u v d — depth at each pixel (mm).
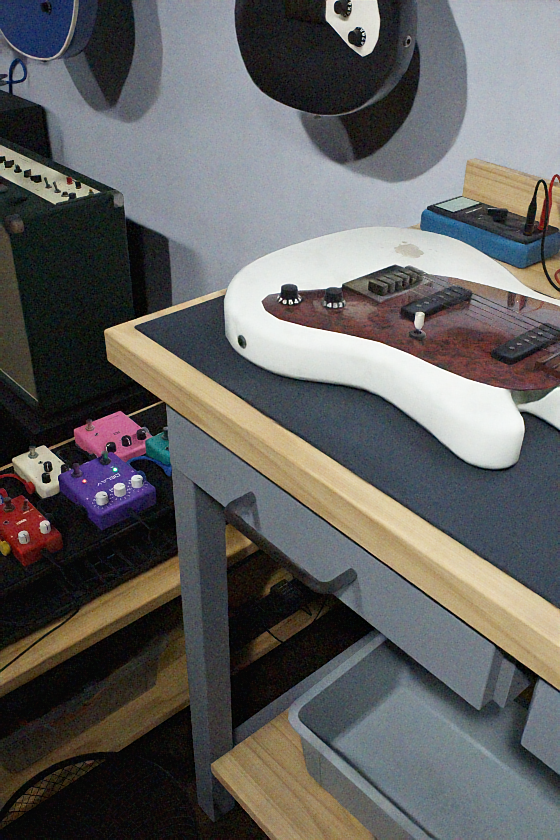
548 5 989
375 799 1044
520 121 1077
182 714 1507
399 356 704
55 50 1601
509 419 625
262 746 1252
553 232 1000
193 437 797
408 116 1214
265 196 1535
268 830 1144
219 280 1755
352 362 724
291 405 719
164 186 1785
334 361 729
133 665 1438
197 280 1821
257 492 741
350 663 1226
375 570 645
